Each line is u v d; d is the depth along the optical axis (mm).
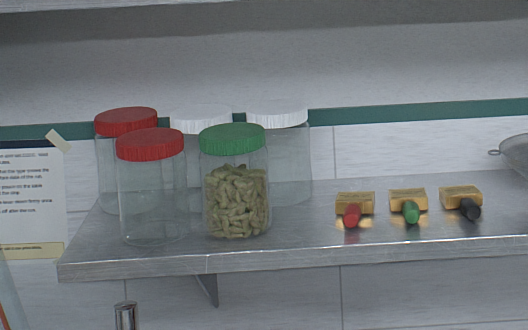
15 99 1389
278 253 1193
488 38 1413
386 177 1422
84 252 1208
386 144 1423
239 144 1204
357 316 1461
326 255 1197
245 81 1403
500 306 1471
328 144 1418
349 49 1404
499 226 1234
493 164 1436
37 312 1432
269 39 1395
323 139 1416
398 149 1425
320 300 1454
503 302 1470
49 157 1397
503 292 1468
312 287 1450
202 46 1392
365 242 1202
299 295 1451
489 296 1467
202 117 1304
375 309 1460
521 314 1474
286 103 1354
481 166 1436
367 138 1420
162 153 1199
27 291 1427
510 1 1406
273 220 1282
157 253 1196
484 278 1462
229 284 1442
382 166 1427
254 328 1455
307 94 1411
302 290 1450
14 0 1109
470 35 1411
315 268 1446
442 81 1419
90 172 1405
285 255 1194
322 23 1396
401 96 1419
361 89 1414
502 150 1343
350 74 1410
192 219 1297
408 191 1314
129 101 1398
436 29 1407
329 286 1451
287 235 1232
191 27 1387
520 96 1429
